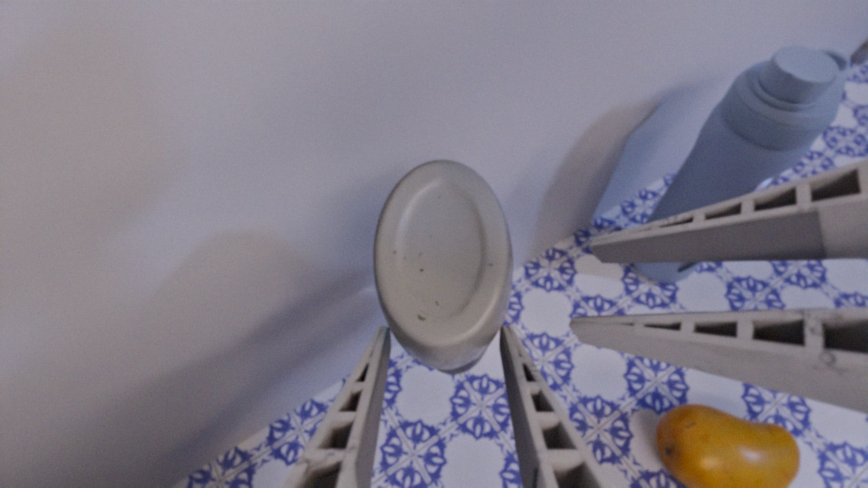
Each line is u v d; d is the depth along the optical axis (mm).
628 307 474
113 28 134
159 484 374
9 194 150
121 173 167
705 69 407
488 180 326
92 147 155
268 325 297
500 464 395
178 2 139
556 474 114
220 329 270
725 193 358
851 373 103
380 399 151
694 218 156
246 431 398
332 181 235
